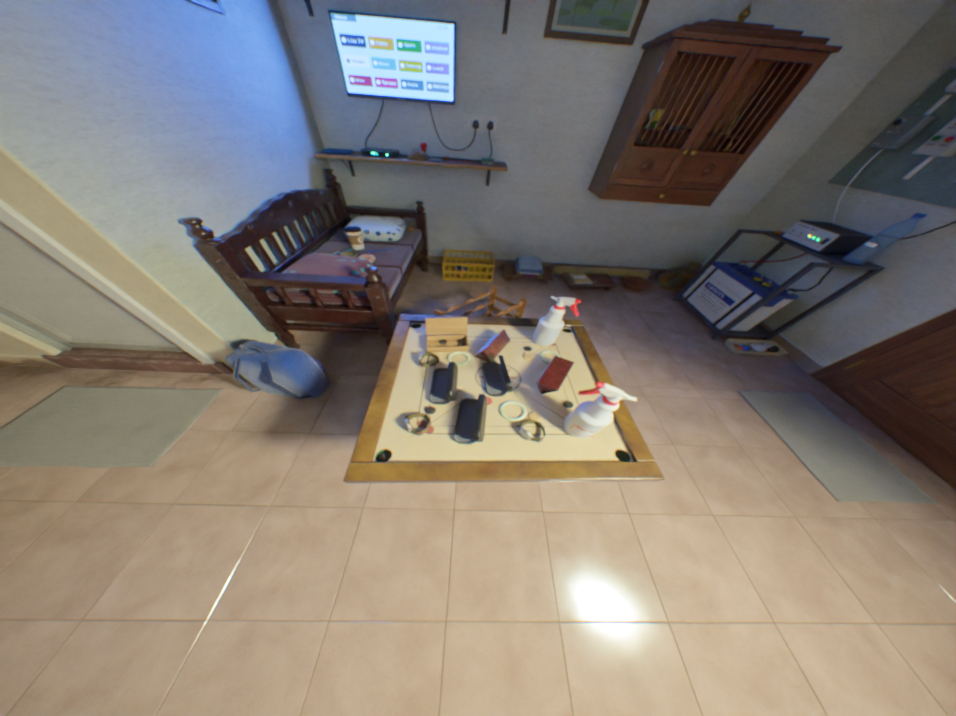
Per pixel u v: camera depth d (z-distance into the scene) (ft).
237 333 4.013
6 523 2.832
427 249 7.153
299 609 2.486
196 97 3.164
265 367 3.378
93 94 2.331
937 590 2.882
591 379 3.031
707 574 2.866
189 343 3.815
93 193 2.382
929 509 3.524
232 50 3.560
